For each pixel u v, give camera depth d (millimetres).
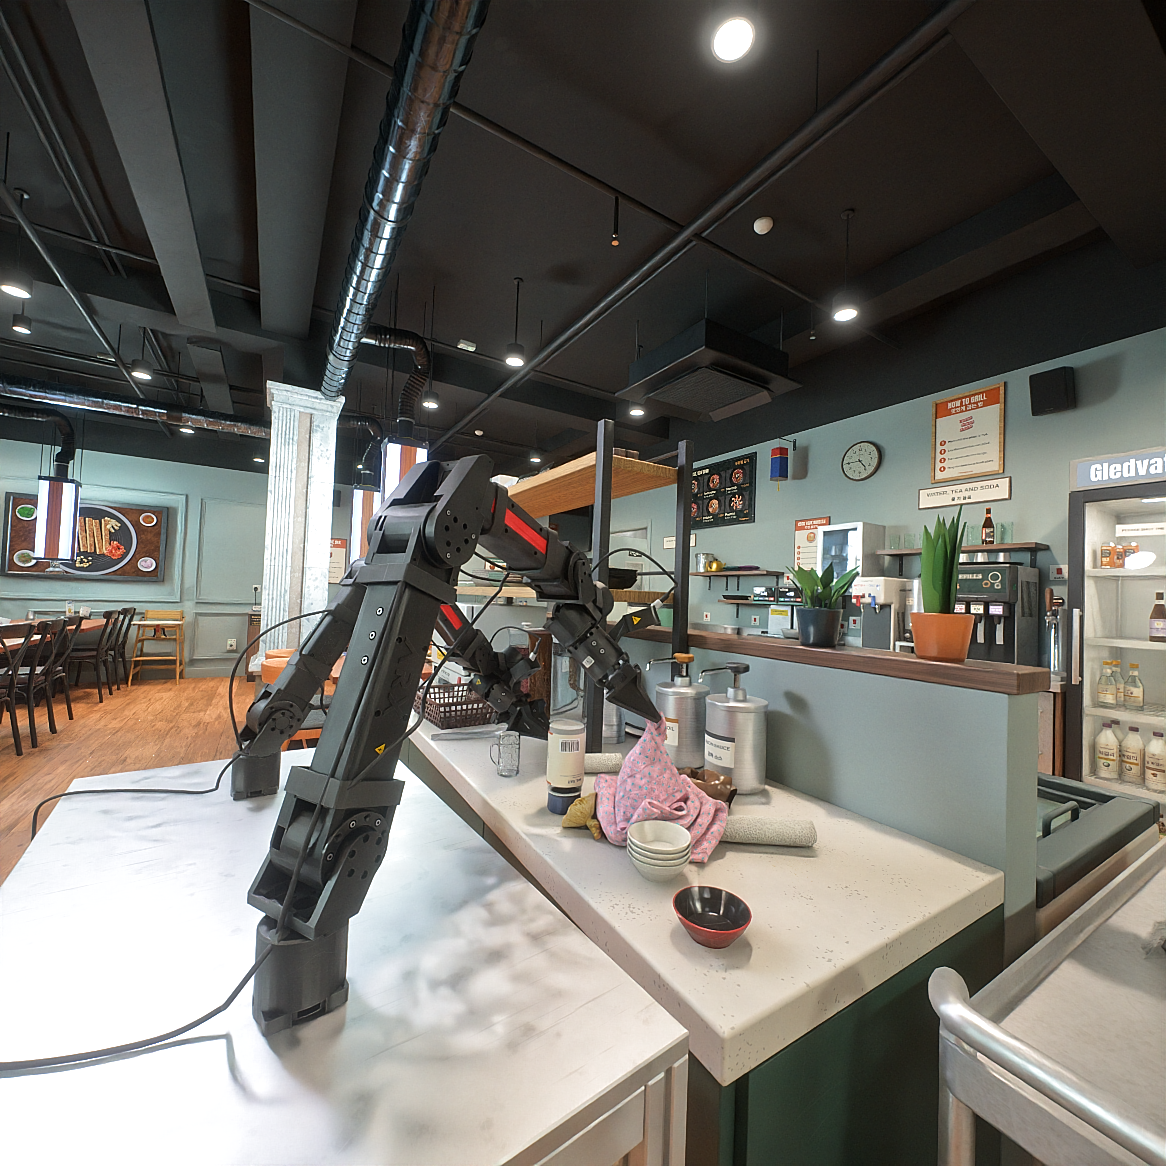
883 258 3049
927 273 2880
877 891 584
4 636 3211
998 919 630
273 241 2820
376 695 407
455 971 411
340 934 377
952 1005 372
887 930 514
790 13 1802
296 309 3507
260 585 6851
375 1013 367
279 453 3792
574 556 671
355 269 2341
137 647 6197
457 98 2159
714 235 2911
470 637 990
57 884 506
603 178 2544
